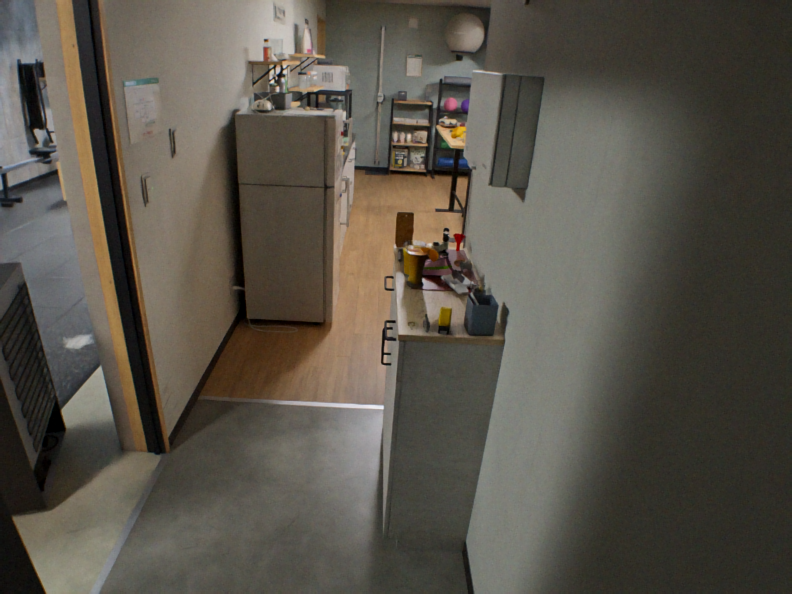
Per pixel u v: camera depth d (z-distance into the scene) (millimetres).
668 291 637
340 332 3263
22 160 6236
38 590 1192
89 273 1821
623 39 777
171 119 2058
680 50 618
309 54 4790
